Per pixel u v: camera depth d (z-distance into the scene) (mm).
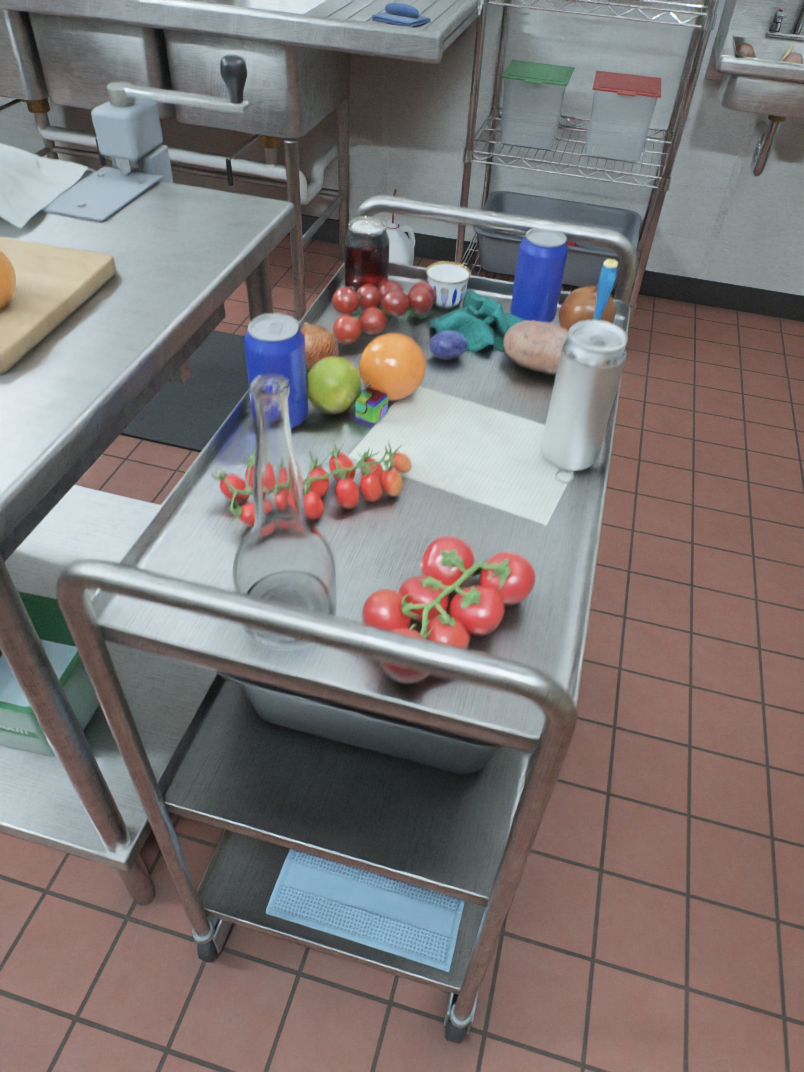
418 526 808
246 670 655
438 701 658
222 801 930
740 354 2676
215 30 2071
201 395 2340
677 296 2922
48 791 1213
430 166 2848
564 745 573
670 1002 1242
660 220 2763
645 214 2727
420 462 882
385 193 2956
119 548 1589
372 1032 1193
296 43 2041
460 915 1163
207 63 2212
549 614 732
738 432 2351
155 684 1361
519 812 664
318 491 817
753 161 2411
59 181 1160
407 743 931
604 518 2049
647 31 2401
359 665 680
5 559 862
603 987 1252
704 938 1313
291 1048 1173
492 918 822
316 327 970
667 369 2585
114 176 1185
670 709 1635
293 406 884
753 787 1516
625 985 1256
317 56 2284
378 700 632
